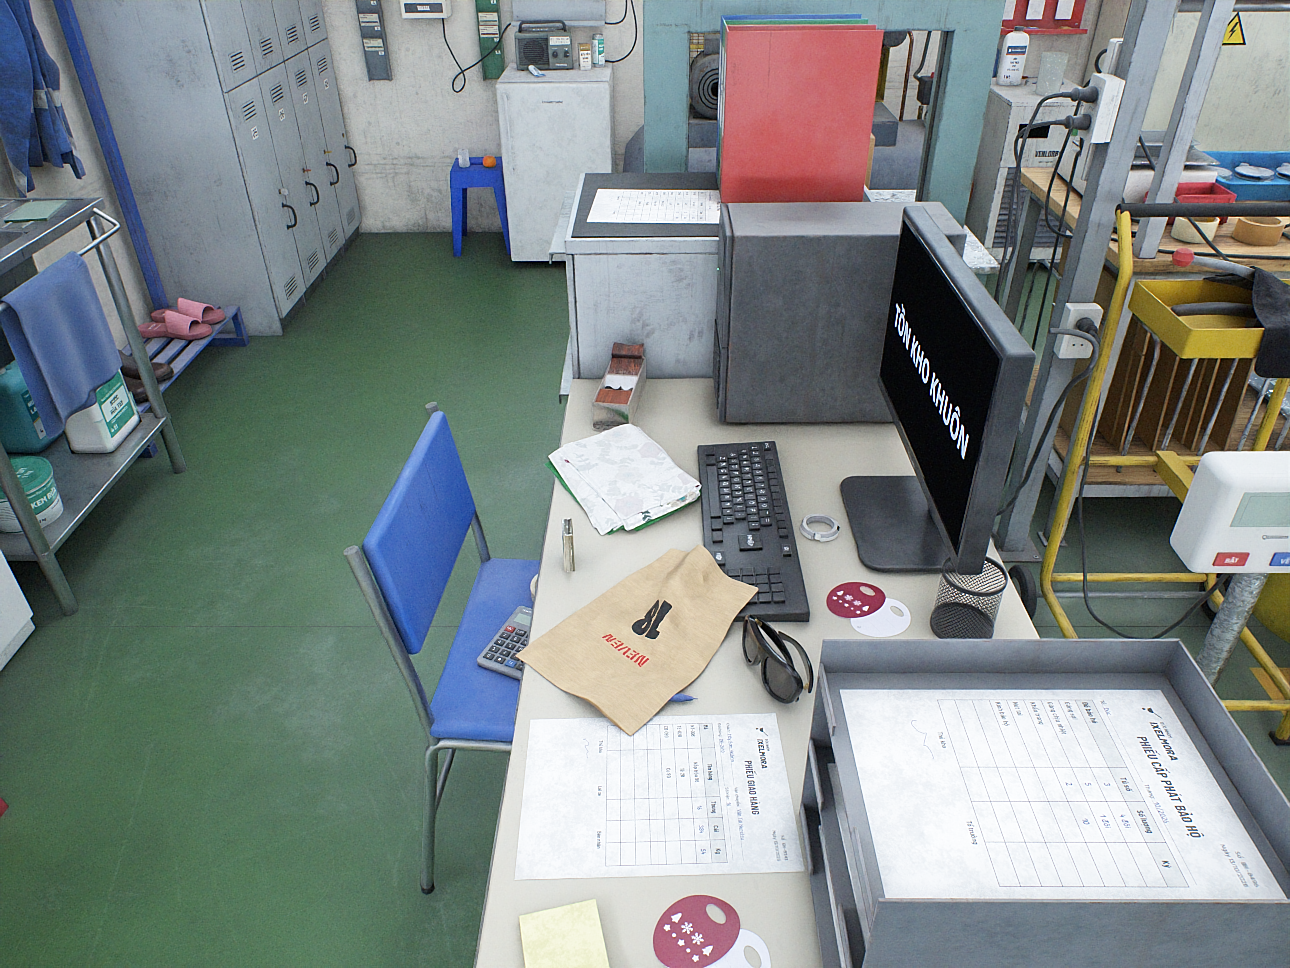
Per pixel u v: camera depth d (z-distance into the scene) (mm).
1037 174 2639
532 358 3560
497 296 4068
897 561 1334
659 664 1184
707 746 1076
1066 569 2483
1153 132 2447
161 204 3453
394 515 1359
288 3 3772
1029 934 661
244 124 3367
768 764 1054
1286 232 2220
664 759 1061
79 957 1626
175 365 3185
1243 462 1186
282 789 1917
